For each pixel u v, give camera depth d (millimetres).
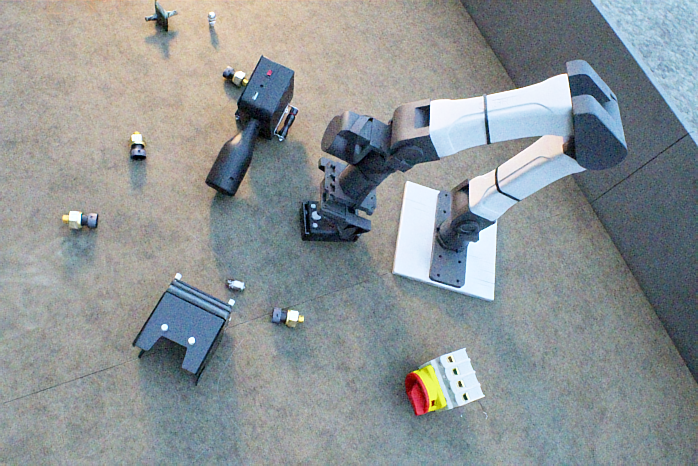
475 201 814
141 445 696
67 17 963
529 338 948
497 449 839
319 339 834
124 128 896
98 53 948
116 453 682
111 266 788
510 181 755
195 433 722
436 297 929
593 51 1032
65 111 877
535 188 758
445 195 1013
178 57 996
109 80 929
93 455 673
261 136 971
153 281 797
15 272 743
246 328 808
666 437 942
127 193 846
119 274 786
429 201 1001
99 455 675
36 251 765
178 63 990
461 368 788
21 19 932
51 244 776
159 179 874
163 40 1004
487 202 801
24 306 727
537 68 1174
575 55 1073
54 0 972
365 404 809
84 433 681
